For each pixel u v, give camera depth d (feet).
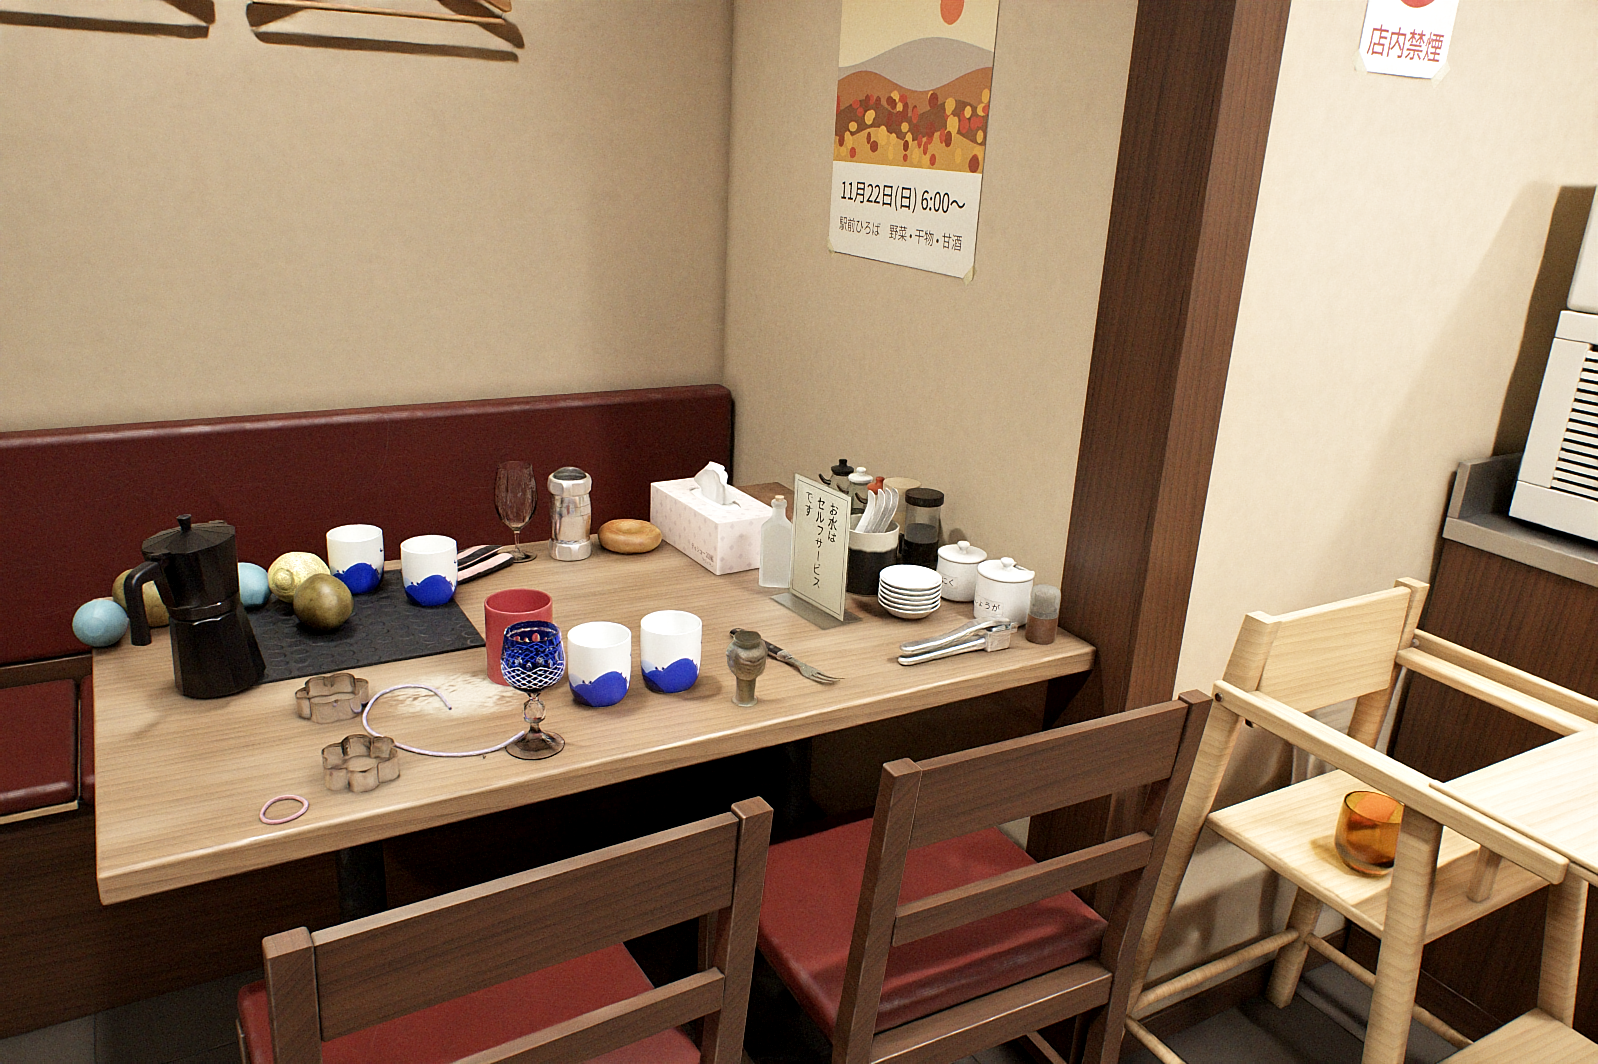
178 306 6.529
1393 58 4.833
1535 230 5.727
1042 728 5.719
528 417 7.468
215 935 6.246
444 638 5.011
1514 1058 4.870
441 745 4.190
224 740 4.148
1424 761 6.328
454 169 7.037
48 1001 5.911
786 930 4.722
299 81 6.488
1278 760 6.028
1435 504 6.029
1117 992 4.810
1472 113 5.208
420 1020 4.155
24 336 6.212
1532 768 4.330
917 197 6.128
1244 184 4.578
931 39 5.871
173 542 4.253
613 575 5.839
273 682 4.582
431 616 5.223
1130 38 4.771
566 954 3.238
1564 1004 5.070
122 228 6.284
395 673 4.707
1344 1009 6.545
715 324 8.221
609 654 4.426
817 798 7.905
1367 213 5.059
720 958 3.647
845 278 6.830
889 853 3.784
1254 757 5.909
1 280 6.087
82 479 6.318
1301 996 6.630
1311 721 4.715
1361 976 6.008
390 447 7.090
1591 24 5.446
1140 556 5.017
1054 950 4.719
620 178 7.562
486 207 7.198
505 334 7.499
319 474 6.930
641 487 8.024
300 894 6.418
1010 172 5.493
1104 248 5.035
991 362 5.779
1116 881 5.575
